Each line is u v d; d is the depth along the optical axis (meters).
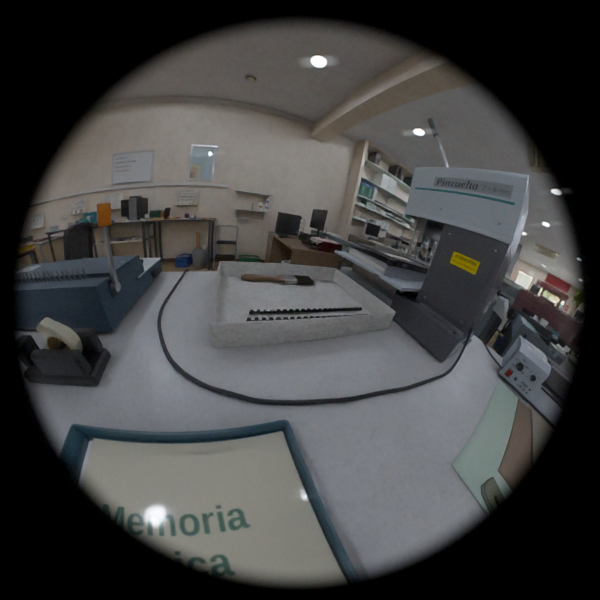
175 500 0.063
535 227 1.726
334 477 0.116
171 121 1.539
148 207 2.201
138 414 0.119
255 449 0.126
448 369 0.284
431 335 0.327
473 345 0.399
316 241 2.037
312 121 2.313
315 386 0.223
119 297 0.214
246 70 1.011
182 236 2.769
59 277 0.125
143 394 0.141
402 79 0.672
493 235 0.200
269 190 2.942
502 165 1.138
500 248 0.191
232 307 0.350
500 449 0.105
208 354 0.231
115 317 0.200
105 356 0.144
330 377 0.241
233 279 0.476
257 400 0.181
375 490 0.102
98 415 0.092
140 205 2.083
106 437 0.077
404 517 0.071
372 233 3.395
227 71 0.986
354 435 0.161
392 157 2.893
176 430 0.124
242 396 0.180
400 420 0.180
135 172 1.749
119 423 0.100
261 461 0.116
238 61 0.836
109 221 0.146
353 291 0.524
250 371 0.224
